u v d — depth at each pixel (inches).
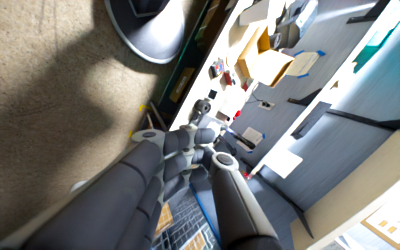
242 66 23.37
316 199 20.56
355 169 17.41
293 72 28.96
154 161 1.99
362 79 19.57
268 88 33.16
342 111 20.27
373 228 11.18
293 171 24.27
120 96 39.62
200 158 4.08
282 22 22.74
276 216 24.41
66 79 28.92
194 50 38.95
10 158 29.92
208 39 34.00
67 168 41.77
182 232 44.60
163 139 2.58
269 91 32.72
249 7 15.21
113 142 47.90
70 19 23.87
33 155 33.06
